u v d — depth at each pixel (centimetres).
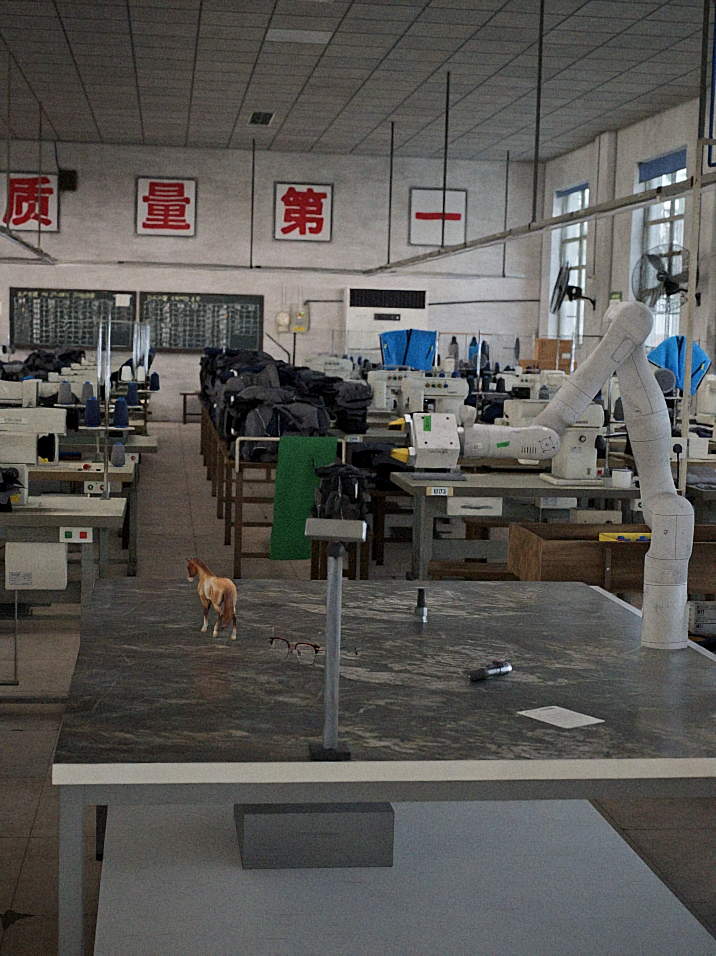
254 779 228.7
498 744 242.6
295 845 327.4
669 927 300.7
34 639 668.5
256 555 846.5
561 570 473.8
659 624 321.2
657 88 1572.1
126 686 274.3
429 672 293.1
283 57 1458.8
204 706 261.5
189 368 2225.2
